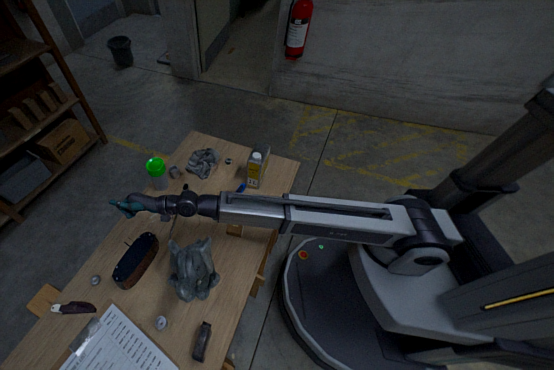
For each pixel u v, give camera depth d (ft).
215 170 4.057
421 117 7.277
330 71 7.473
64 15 11.853
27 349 2.801
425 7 5.802
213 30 10.063
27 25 10.761
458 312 2.341
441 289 2.585
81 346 2.724
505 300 1.987
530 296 1.850
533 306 1.846
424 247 2.299
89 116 7.360
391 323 2.509
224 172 4.010
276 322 4.711
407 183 6.256
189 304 2.877
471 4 5.539
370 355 3.692
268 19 12.765
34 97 7.039
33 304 3.159
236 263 3.105
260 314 4.810
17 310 5.329
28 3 5.340
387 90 7.166
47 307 3.118
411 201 2.503
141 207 2.656
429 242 2.265
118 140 8.282
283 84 8.416
